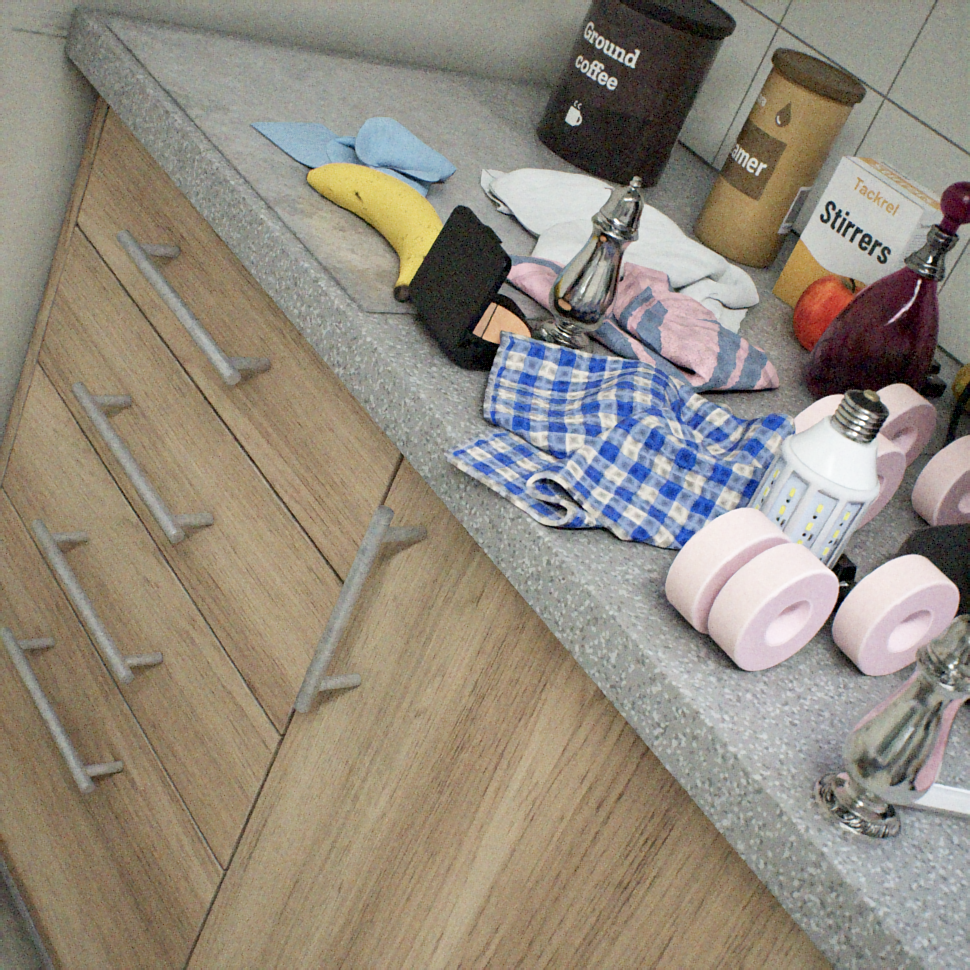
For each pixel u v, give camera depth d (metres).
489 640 1.003
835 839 0.770
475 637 1.014
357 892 1.120
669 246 1.277
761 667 0.867
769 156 1.370
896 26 1.451
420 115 1.415
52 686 1.486
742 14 1.588
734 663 0.866
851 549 1.033
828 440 0.880
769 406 1.176
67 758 1.367
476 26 1.560
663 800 0.892
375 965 1.106
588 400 1.001
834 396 1.048
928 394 1.314
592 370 1.046
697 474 0.943
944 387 1.319
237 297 1.220
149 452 1.332
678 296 1.203
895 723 0.755
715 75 1.617
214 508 1.255
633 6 1.400
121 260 1.361
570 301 1.088
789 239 1.529
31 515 1.511
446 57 1.563
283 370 1.174
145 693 1.349
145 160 1.324
